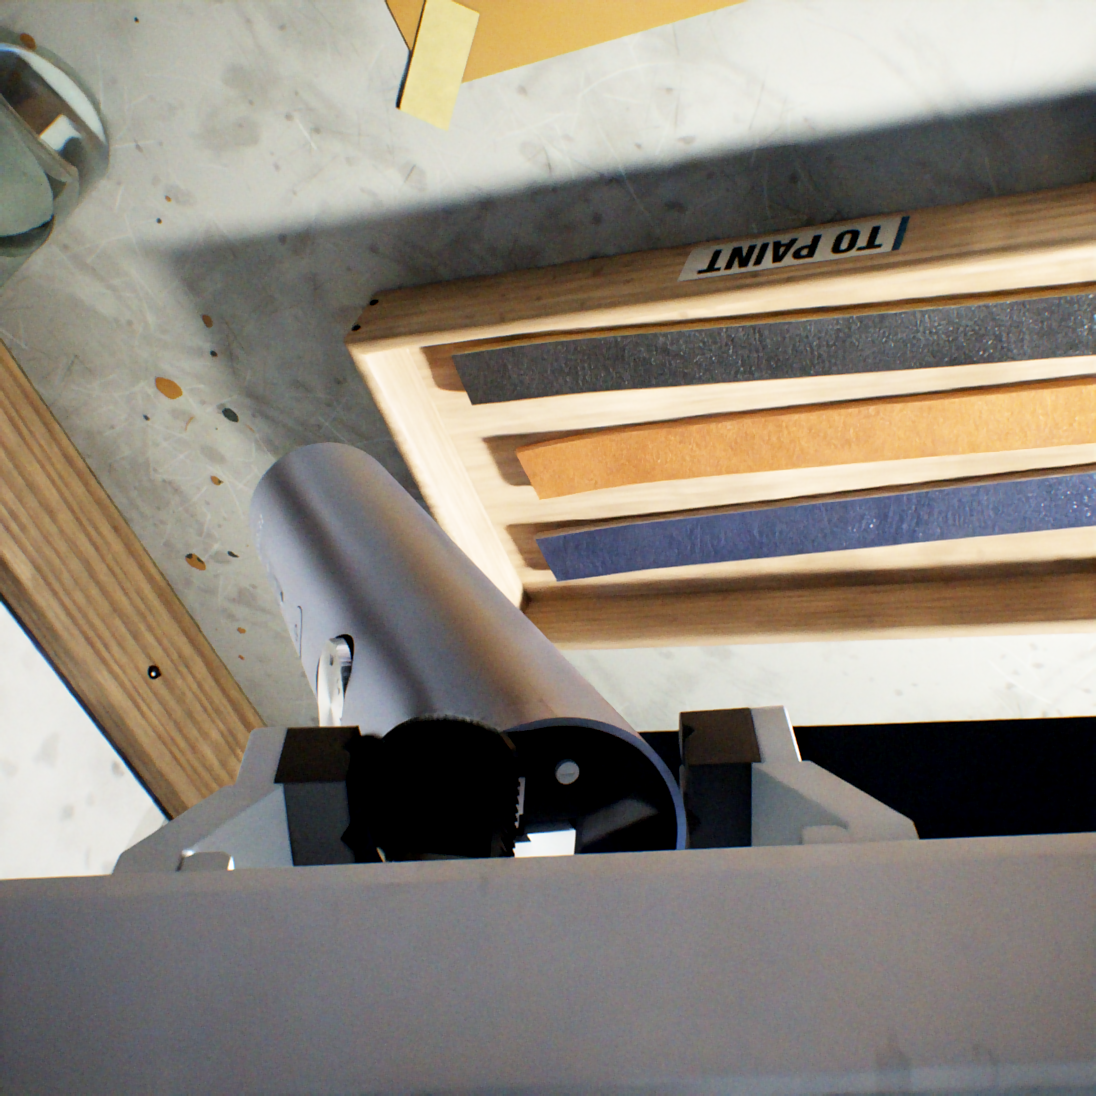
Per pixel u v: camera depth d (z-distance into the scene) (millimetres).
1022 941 170
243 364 735
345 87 622
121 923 179
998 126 551
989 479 634
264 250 687
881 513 661
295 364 725
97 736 840
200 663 874
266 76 630
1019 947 169
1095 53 524
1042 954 168
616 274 621
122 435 792
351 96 623
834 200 588
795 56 557
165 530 829
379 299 676
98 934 177
